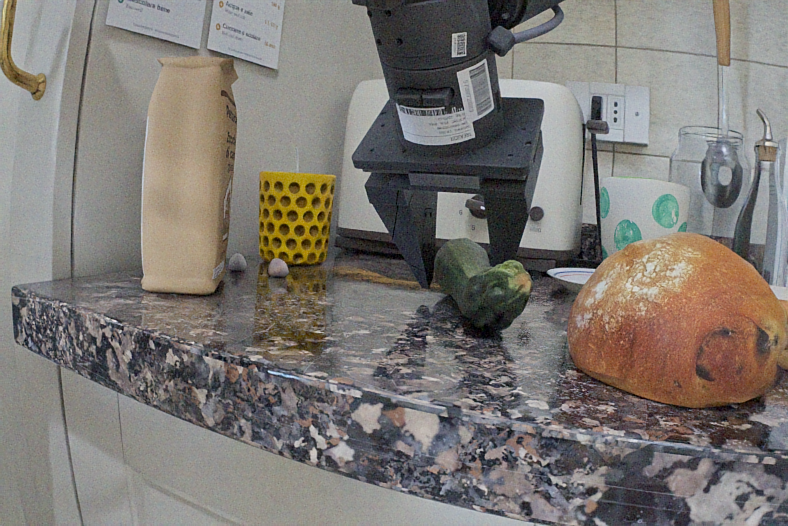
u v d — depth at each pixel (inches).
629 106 26.99
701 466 6.06
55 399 14.21
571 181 21.12
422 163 12.21
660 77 27.12
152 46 15.77
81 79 13.63
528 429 7.03
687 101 26.63
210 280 13.34
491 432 7.23
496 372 9.07
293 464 10.59
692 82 26.38
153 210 12.65
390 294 15.53
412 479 7.77
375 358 9.46
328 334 10.80
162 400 9.79
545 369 9.34
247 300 13.28
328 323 11.68
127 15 14.41
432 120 11.57
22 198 14.21
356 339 10.59
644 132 26.79
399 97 11.18
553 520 6.94
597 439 6.66
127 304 11.64
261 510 11.09
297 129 23.74
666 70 26.93
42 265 13.87
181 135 12.58
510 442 7.13
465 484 7.44
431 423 7.58
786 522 5.51
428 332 11.53
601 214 20.38
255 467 11.02
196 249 12.97
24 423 15.50
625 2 27.40
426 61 10.61
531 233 21.15
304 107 23.98
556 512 6.91
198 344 9.37
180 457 11.98
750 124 25.19
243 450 11.11
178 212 12.81
